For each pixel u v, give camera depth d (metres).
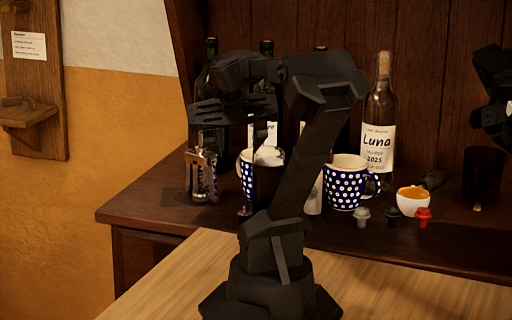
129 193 1.758
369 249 1.524
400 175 1.870
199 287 1.354
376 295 1.335
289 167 1.101
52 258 2.390
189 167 1.730
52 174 2.293
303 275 1.223
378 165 1.728
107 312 1.278
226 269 1.412
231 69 1.214
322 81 0.998
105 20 2.085
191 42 1.895
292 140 1.985
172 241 1.662
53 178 2.297
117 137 2.184
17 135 2.139
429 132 1.868
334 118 1.015
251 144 1.821
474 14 1.753
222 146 1.844
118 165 2.211
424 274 1.402
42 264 2.409
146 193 1.759
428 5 1.778
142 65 2.091
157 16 2.034
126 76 2.116
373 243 1.547
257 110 1.391
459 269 1.458
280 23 1.901
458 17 1.766
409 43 1.818
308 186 1.130
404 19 1.805
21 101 2.173
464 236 1.578
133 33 2.071
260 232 1.181
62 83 2.172
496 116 1.493
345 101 1.013
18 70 2.191
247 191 1.710
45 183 2.311
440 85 1.825
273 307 1.204
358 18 1.838
